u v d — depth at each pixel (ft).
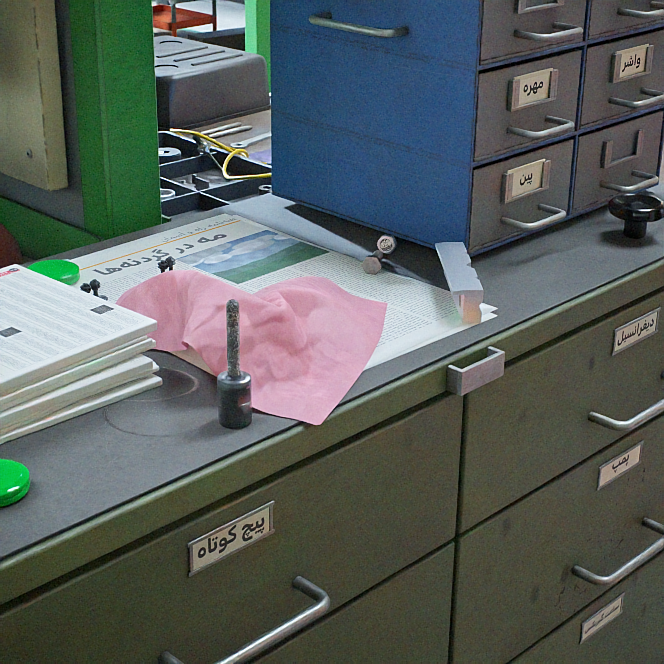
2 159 4.518
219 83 6.488
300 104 4.355
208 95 6.450
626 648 4.811
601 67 4.256
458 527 3.722
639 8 4.314
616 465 4.302
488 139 3.931
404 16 3.918
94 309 3.316
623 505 4.434
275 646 3.275
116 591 2.789
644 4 4.328
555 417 3.921
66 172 4.389
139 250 4.130
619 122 4.762
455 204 3.988
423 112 3.974
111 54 4.138
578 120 4.247
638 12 4.174
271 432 3.038
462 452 3.622
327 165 4.346
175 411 3.129
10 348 3.093
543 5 3.908
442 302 3.767
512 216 4.145
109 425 3.060
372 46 4.046
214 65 6.480
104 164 4.262
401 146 4.080
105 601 2.774
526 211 4.193
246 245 4.184
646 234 4.336
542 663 4.352
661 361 4.316
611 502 4.362
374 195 4.227
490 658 4.080
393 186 4.155
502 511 3.876
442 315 3.679
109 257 4.070
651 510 4.608
